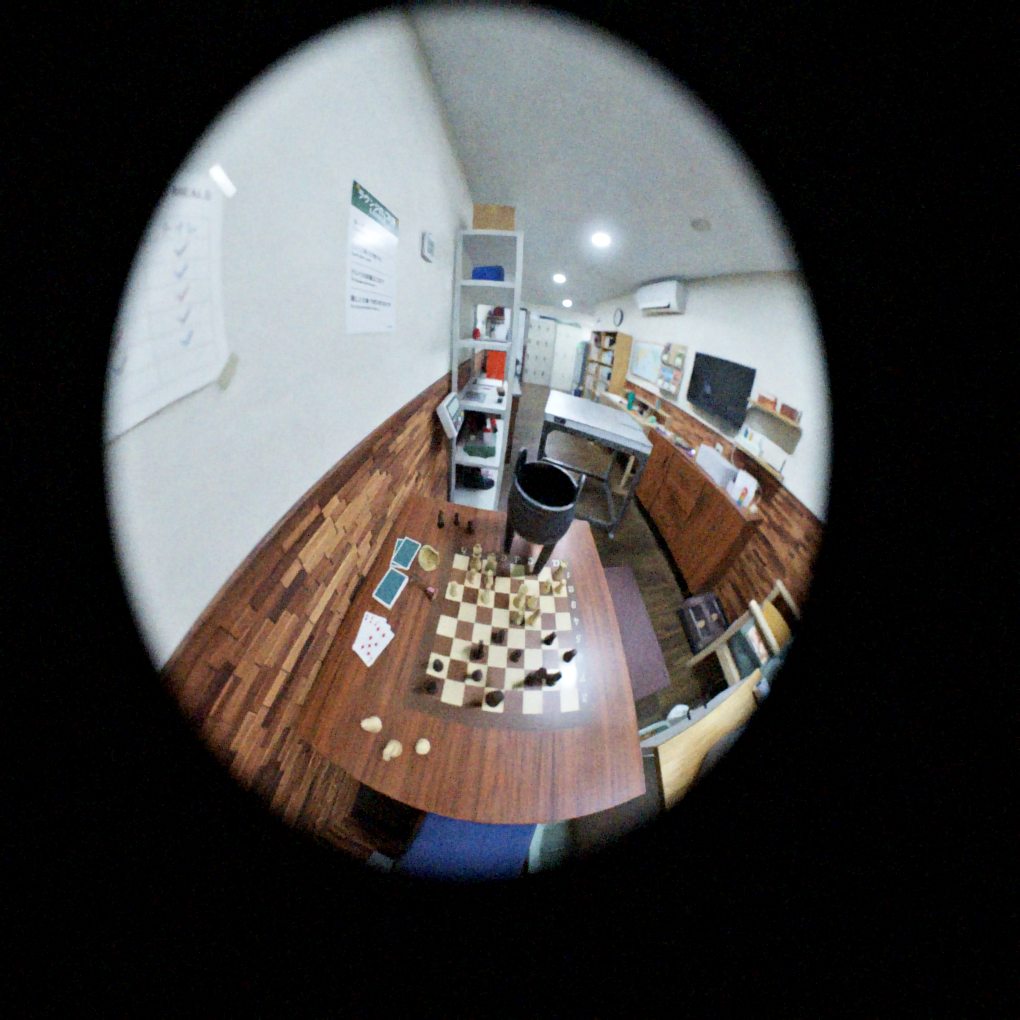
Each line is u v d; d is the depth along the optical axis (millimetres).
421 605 406
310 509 271
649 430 1604
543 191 894
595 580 445
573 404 1615
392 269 437
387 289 439
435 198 566
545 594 433
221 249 66
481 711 222
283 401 216
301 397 252
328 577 313
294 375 231
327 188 170
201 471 92
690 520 862
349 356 358
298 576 234
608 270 1798
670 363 1421
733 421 651
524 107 319
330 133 111
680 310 1154
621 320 2478
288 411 228
